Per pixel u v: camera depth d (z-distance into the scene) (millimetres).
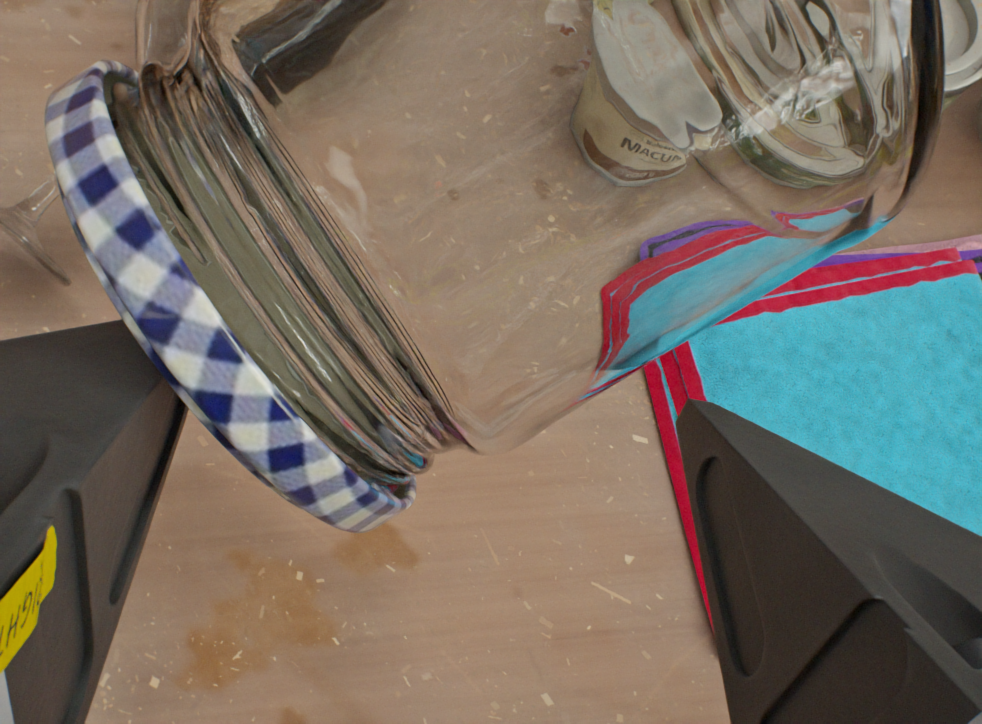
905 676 72
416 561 351
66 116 86
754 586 98
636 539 364
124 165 81
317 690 333
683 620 357
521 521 361
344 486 92
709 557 110
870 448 365
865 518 95
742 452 107
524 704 340
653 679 349
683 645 354
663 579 361
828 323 380
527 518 361
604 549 362
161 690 326
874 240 422
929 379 378
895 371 377
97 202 81
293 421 84
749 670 97
